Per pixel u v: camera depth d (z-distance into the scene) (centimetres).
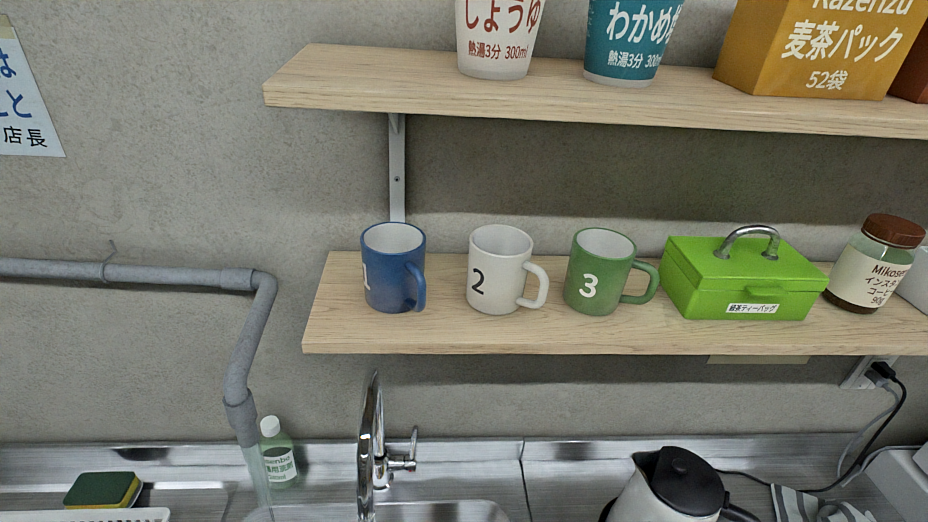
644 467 82.8
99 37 53.8
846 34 45.8
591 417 96.8
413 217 69.0
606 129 63.6
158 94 57.5
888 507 97.3
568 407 94.6
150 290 72.8
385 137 62.2
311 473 94.4
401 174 63.3
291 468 89.0
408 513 92.5
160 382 83.5
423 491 92.9
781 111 43.6
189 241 68.7
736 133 65.2
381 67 47.0
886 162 69.2
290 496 90.2
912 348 61.9
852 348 61.1
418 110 40.9
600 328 60.0
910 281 69.3
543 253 73.9
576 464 100.4
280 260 71.4
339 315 58.6
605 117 42.3
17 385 81.7
